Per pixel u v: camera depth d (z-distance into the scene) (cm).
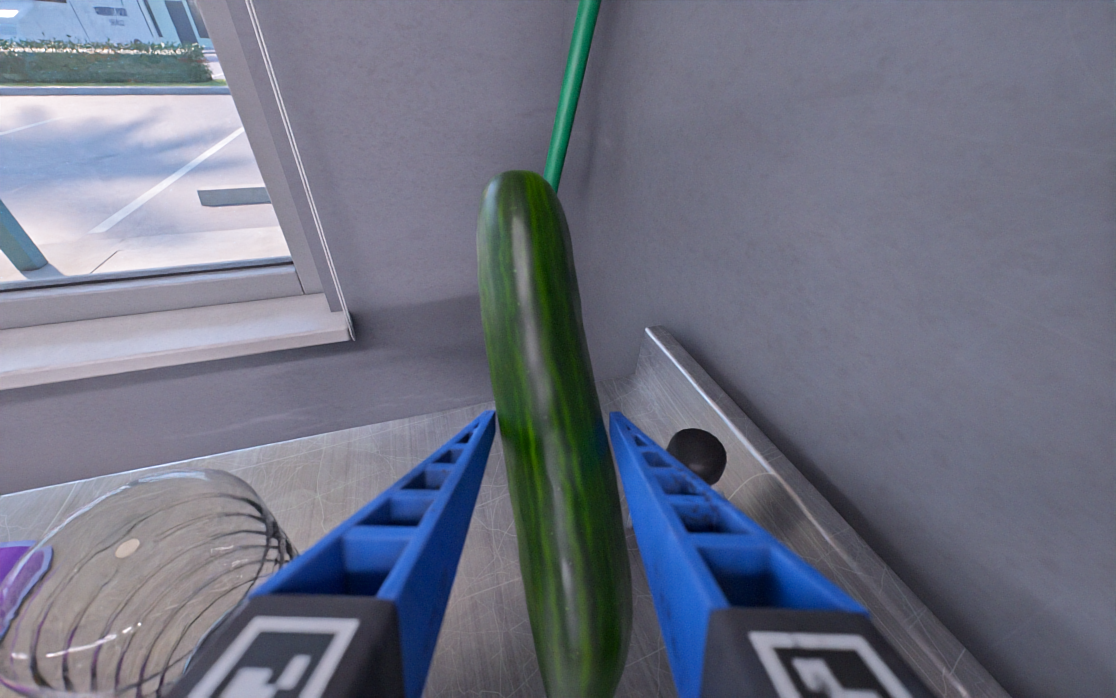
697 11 31.7
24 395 63.9
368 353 77.3
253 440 81.5
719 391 32.2
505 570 26.8
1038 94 15.6
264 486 31.2
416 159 60.2
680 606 6.8
